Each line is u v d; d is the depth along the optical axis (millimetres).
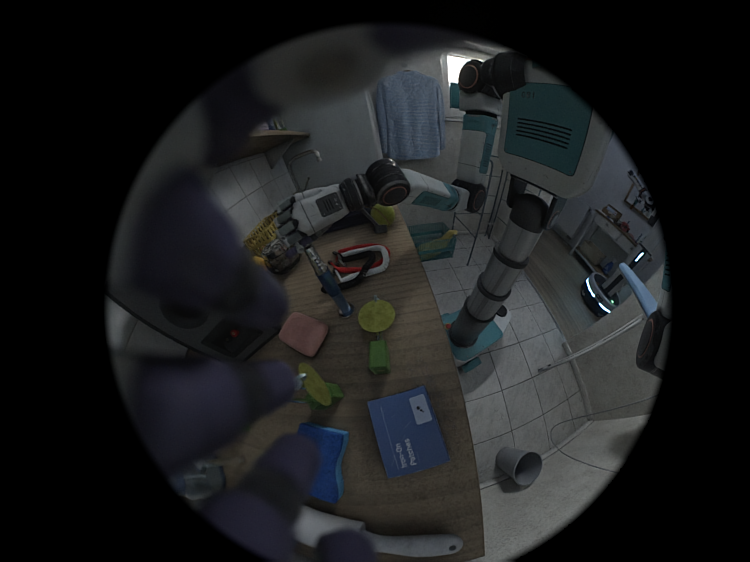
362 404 191
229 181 324
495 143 881
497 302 501
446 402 179
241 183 385
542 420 643
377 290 299
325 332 244
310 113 454
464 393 891
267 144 361
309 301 307
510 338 1034
